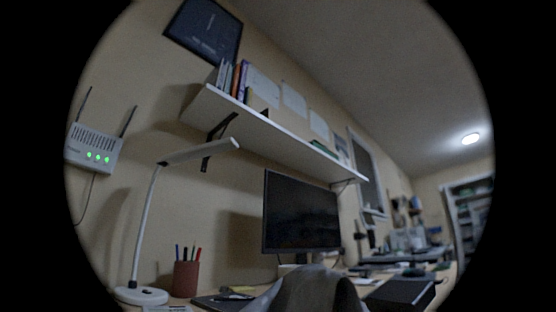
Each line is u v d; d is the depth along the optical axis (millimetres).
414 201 3425
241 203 838
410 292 301
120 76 609
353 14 1296
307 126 1487
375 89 1990
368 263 1351
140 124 626
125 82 618
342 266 1266
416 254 1164
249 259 781
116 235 485
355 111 2339
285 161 1083
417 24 1297
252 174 934
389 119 2465
